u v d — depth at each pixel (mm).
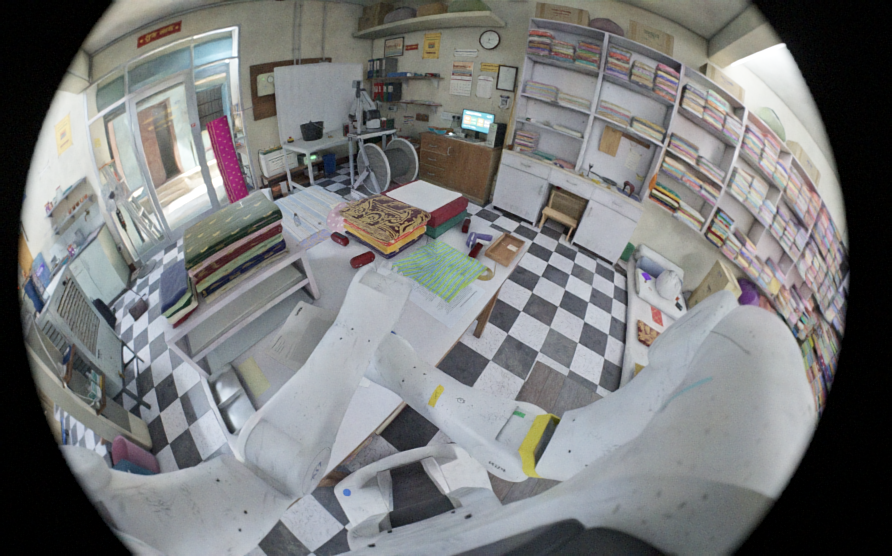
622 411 135
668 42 734
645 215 2045
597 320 1652
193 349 402
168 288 351
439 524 124
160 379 822
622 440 120
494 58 2176
